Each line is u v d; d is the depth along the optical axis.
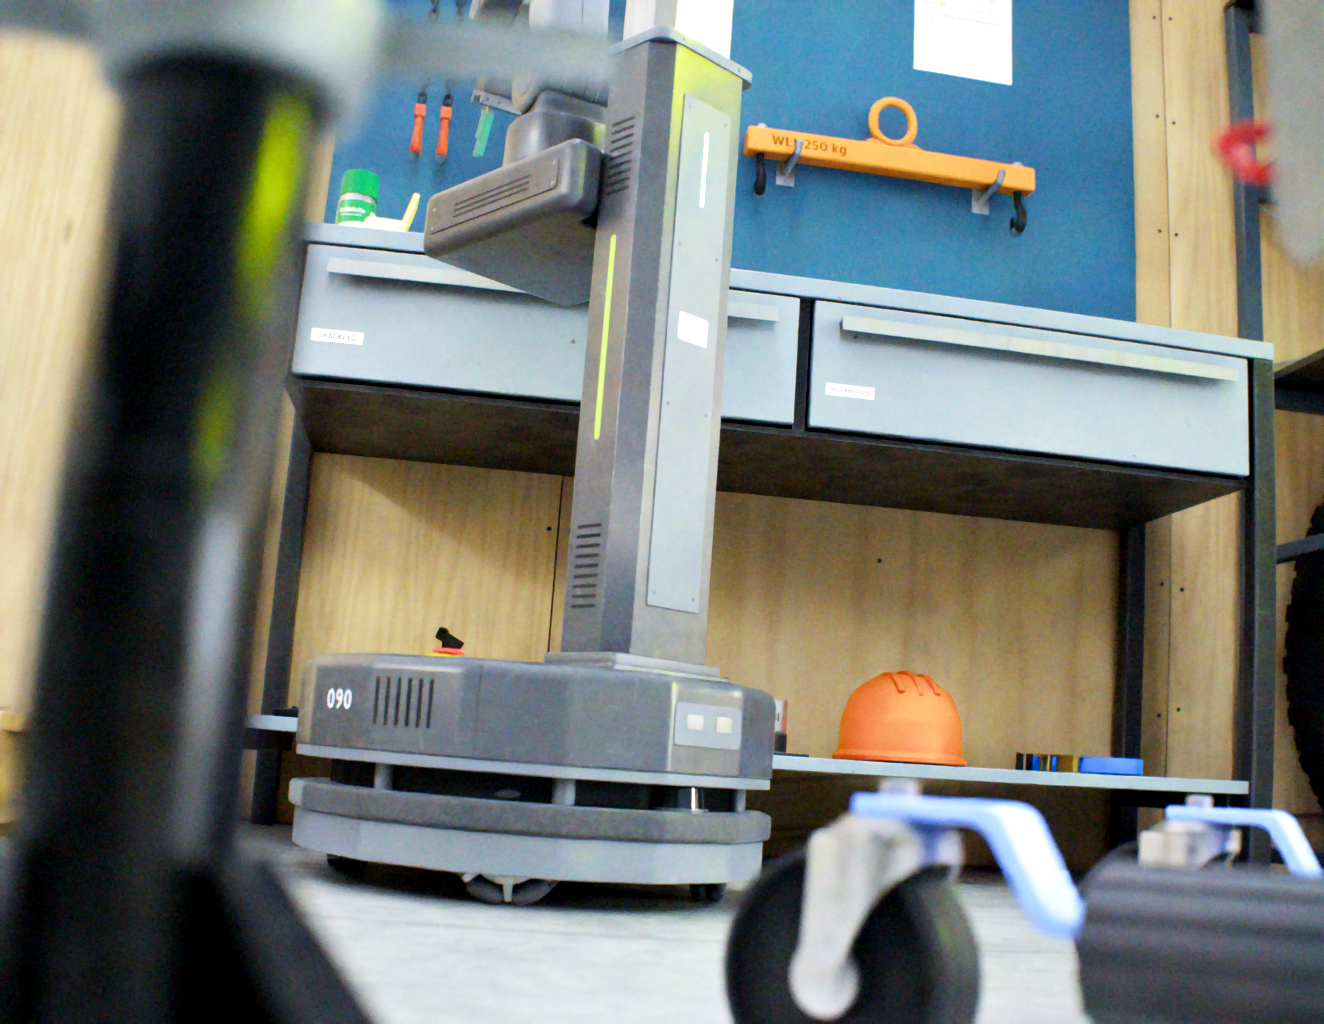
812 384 2.102
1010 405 2.146
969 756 2.586
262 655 0.280
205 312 0.267
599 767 1.395
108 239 0.270
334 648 2.440
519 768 1.381
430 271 2.008
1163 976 0.507
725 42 1.691
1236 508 2.753
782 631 2.568
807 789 2.530
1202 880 0.519
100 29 0.276
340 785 1.460
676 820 1.423
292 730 1.917
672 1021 0.823
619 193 1.595
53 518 0.263
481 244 1.726
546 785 1.419
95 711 0.251
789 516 2.604
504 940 1.136
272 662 2.361
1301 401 2.748
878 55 2.770
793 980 0.629
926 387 2.129
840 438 2.116
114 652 0.253
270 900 0.295
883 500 2.538
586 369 1.582
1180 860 0.897
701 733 1.458
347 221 2.327
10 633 2.355
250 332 0.273
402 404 2.077
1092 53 2.852
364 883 1.503
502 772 1.381
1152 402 2.186
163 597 0.257
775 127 2.709
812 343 2.119
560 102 1.779
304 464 2.422
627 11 1.669
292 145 0.283
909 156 2.670
